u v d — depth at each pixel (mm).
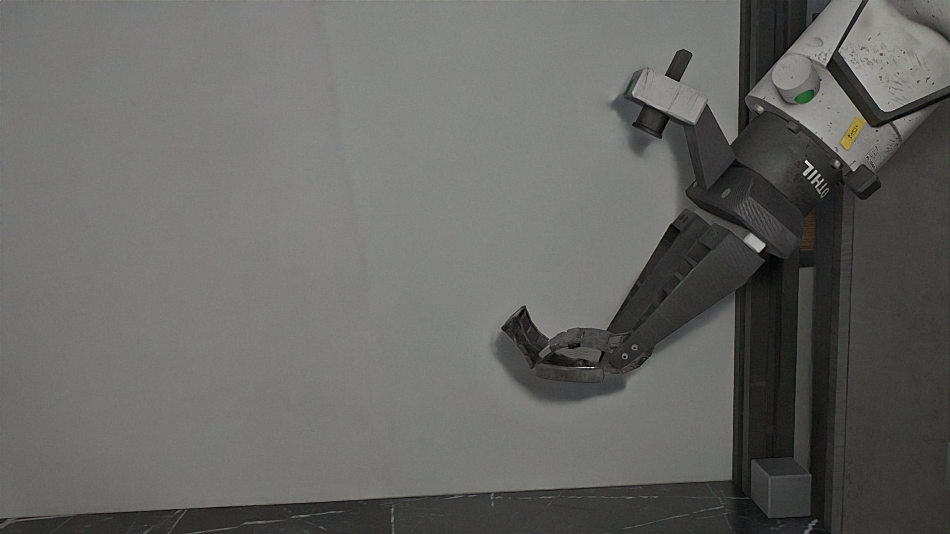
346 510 753
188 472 760
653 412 777
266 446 761
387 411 762
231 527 727
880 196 1414
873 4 420
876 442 1480
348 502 769
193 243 730
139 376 745
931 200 1422
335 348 751
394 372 757
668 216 750
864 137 421
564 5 718
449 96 724
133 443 753
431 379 760
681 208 750
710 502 747
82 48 701
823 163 433
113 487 758
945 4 363
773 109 439
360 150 726
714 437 784
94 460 754
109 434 751
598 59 726
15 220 719
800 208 442
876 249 1427
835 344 1455
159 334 740
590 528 706
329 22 709
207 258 733
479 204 739
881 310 1444
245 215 729
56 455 751
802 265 1443
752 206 406
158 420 751
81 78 704
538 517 728
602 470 783
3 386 739
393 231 738
